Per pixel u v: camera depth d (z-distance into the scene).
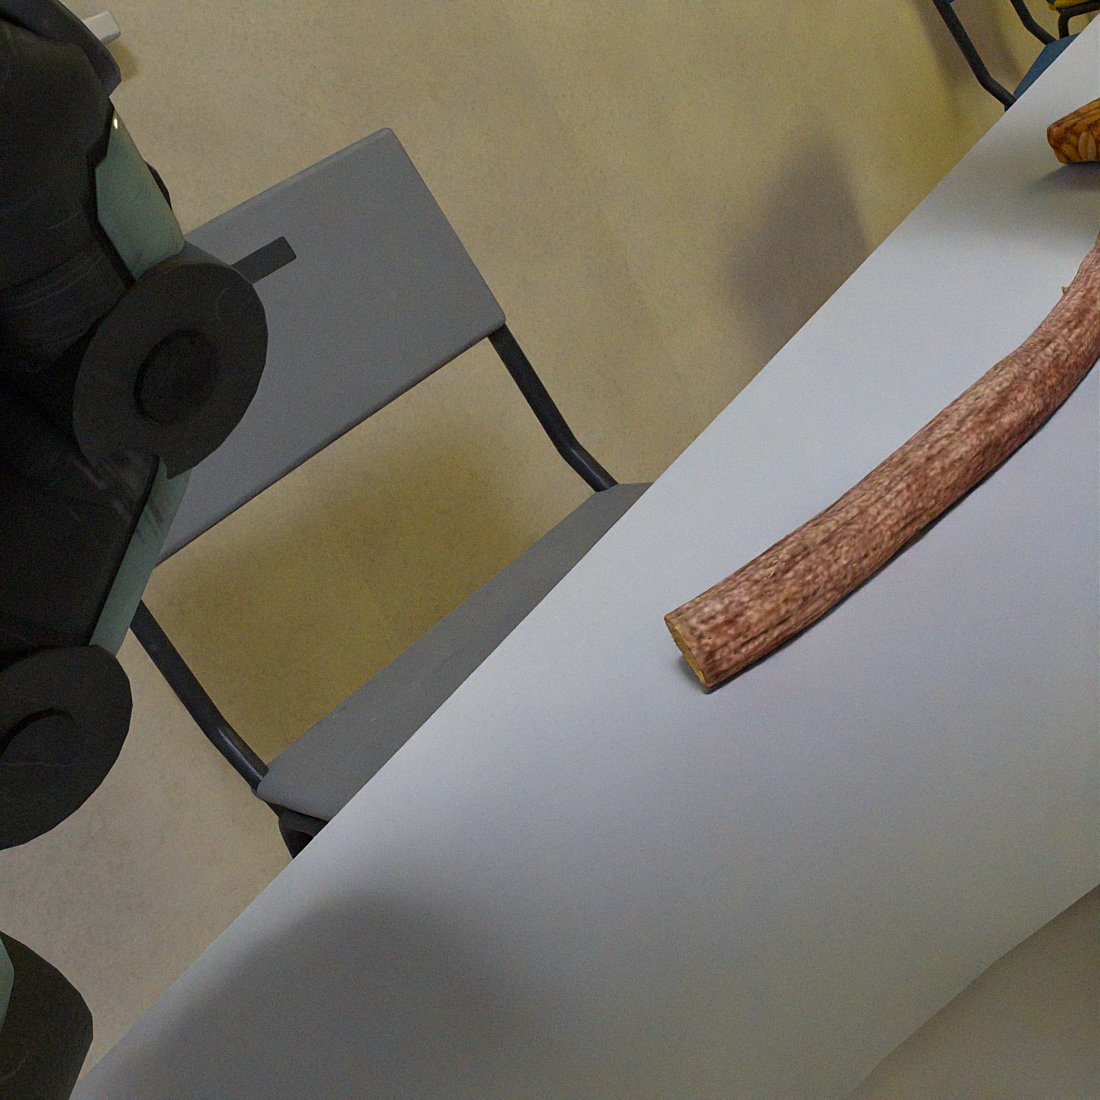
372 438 1.508
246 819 1.335
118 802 1.234
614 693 0.233
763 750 0.197
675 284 1.950
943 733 0.180
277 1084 0.176
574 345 1.773
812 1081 0.137
